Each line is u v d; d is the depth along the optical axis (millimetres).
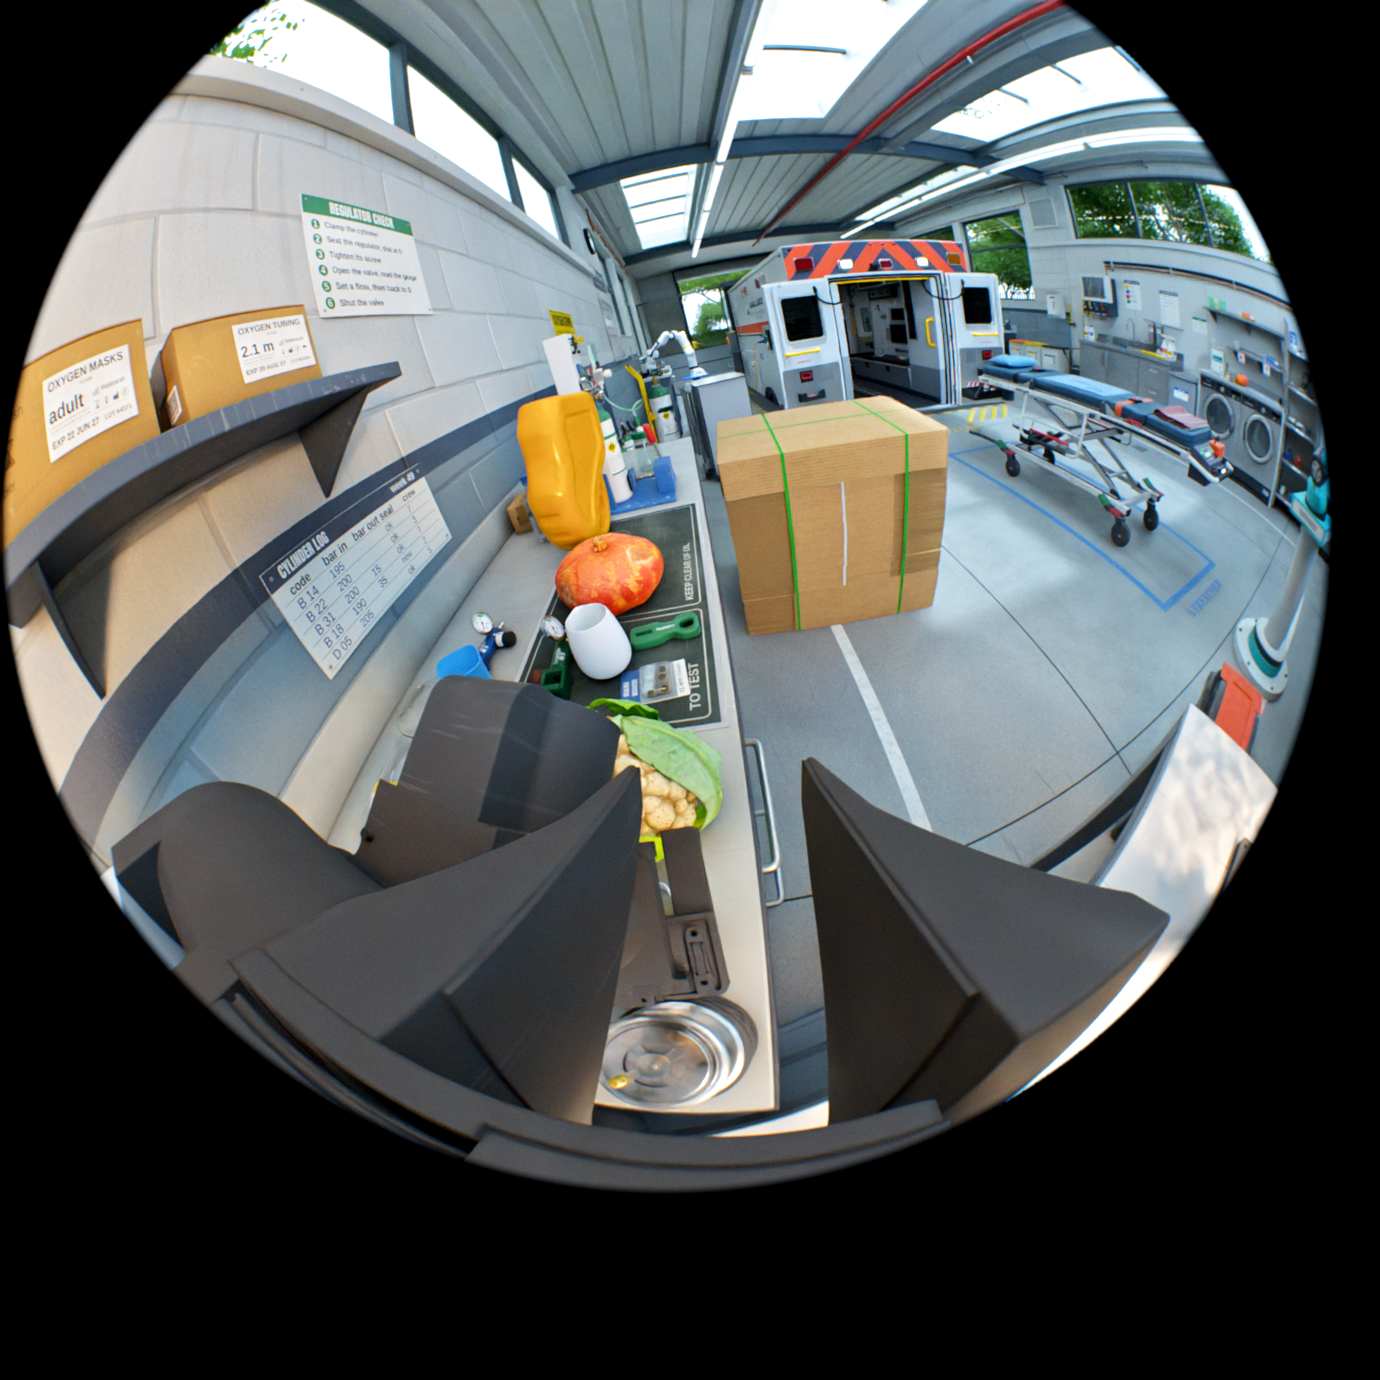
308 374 325
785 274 3596
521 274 1546
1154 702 614
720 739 391
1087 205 3670
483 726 93
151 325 146
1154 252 1180
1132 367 2108
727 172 3618
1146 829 91
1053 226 2596
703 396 3176
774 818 374
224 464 310
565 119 1908
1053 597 1292
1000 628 1300
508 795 86
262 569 363
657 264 8807
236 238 250
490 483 1079
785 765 1151
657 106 1978
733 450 1475
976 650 1265
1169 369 1547
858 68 1362
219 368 201
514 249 1483
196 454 190
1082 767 656
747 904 229
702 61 1408
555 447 693
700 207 4631
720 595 622
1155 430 897
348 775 384
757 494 1415
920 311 3947
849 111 2054
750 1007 143
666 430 3542
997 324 3381
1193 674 530
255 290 325
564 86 1491
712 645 525
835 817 50
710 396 3182
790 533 1472
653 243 6777
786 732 1266
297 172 320
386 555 625
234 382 223
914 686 1248
